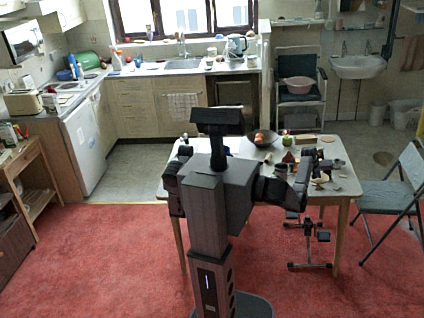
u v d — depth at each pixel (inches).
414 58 154.99
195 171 53.43
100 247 112.61
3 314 93.98
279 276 97.55
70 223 123.90
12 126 113.91
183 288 96.62
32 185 132.28
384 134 160.06
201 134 118.17
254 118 173.00
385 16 149.81
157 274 101.48
